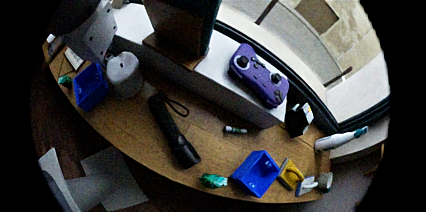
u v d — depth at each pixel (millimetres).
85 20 69
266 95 231
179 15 129
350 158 304
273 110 257
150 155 226
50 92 487
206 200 762
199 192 774
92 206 213
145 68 282
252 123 319
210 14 115
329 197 322
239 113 300
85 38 86
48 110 436
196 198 750
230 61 239
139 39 219
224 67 253
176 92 287
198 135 270
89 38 96
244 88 251
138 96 257
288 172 283
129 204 564
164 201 676
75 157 509
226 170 260
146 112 252
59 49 179
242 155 283
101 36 126
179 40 199
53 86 524
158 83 281
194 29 145
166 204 670
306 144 364
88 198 212
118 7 227
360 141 230
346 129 330
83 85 207
